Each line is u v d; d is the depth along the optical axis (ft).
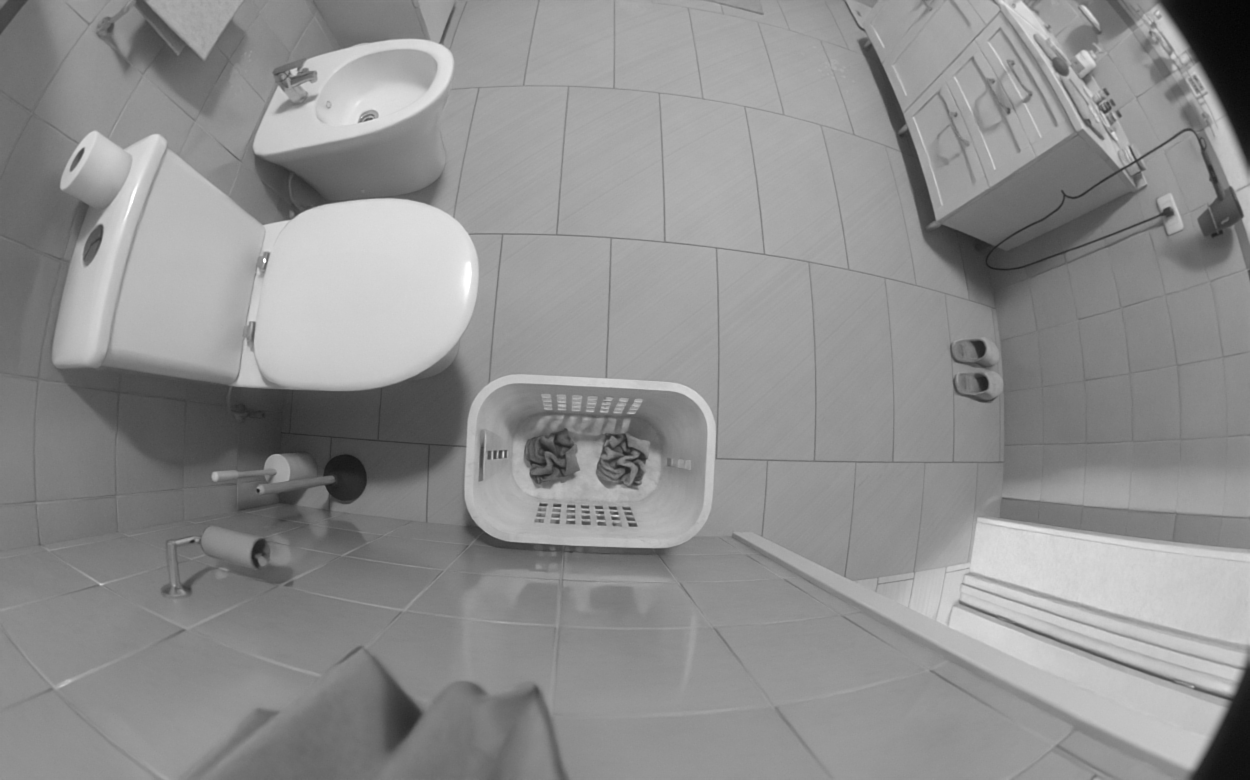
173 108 1.664
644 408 3.453
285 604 1.543
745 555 3.011
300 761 0.571
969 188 2.892
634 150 3.959
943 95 2.824
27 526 1.003
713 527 3.735
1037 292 3.109
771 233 3.906
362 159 3.065
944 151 3.136
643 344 3.835
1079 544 2.120
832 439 3.782
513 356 3.827
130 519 1.869
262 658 1.082
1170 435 1.252
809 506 3.744
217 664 0.946
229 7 1.489
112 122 1.202
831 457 3.772
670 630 1.713
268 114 2.637
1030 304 3.252
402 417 3.795
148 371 1.660
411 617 1.674
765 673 1.280
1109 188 1.535
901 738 0.752
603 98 4.006
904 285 3.885
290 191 3.207
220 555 1.467
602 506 3.748
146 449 2.061
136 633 0.897
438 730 0.751
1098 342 2.243
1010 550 3.083
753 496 3.751
